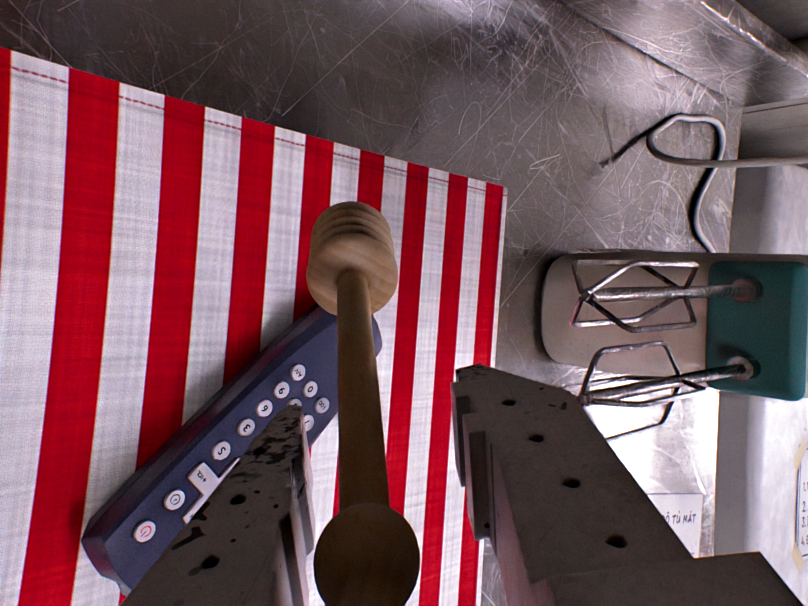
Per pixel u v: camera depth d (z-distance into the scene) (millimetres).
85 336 278
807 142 991
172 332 302
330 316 335
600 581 56
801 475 851
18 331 263
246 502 85
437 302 415
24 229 263
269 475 90
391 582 77
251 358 328
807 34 629
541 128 482
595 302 271
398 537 79
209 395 315
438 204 412
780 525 813
